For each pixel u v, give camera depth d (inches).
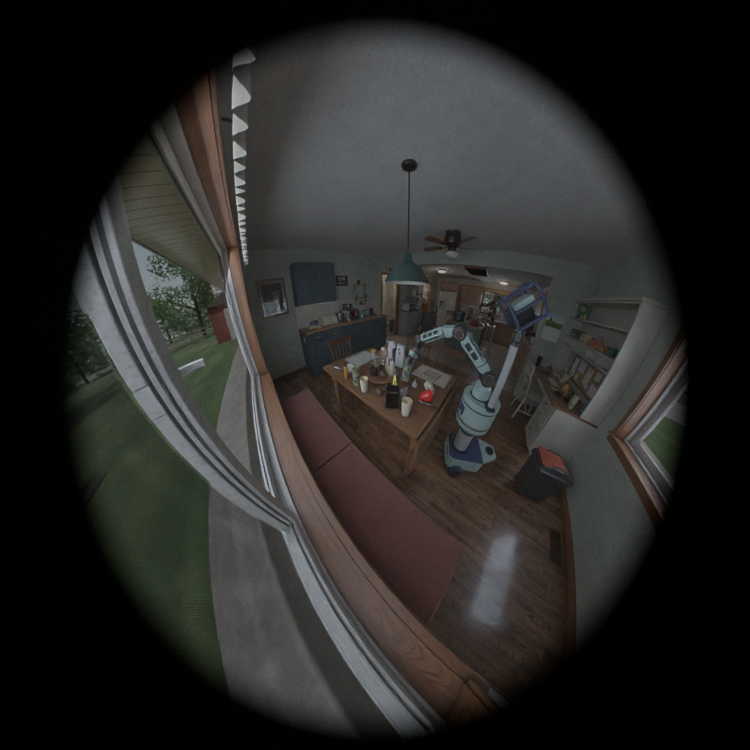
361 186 34.13
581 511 19.55
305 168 23.24
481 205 34.29
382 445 66.15
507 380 111.65
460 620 15.74
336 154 20.74
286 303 97.74
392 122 13.32
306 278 93.10
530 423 57.15
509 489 41.44
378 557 21.73
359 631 6.75
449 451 51.70
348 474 37.80
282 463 24.03
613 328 18.92
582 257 30.33
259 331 89.88
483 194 28.62
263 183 23.56
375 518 28.45
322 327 111.57
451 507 41.43
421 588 16.52
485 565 24.66
